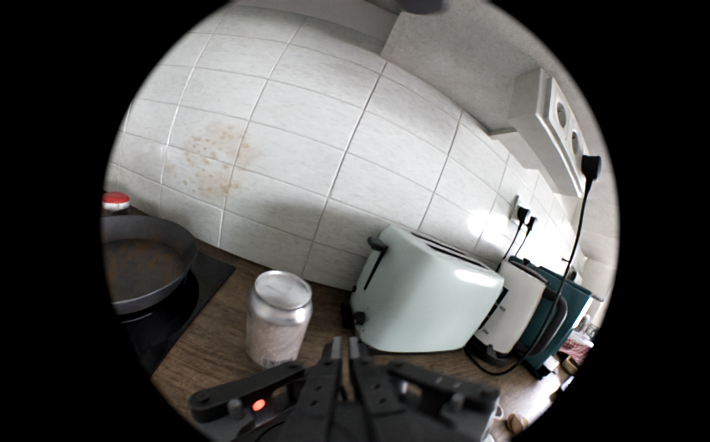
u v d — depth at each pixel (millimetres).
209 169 264
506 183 383
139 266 141
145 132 197
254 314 122
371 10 218
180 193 261
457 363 249
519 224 403
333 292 364
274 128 271
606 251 430
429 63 224
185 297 164
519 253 475
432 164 337
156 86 171
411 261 202
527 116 140
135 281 121
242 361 142
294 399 62
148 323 100
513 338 251
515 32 90
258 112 254
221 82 217
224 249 313
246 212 303
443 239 391
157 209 254
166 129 213
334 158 305
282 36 210
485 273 220
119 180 202
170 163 237
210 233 298
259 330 124
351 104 281
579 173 159
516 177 385
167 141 221
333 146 299
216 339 147
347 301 352
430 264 195
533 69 120
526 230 439
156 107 189
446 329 228
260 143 273
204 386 92
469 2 85
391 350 220
